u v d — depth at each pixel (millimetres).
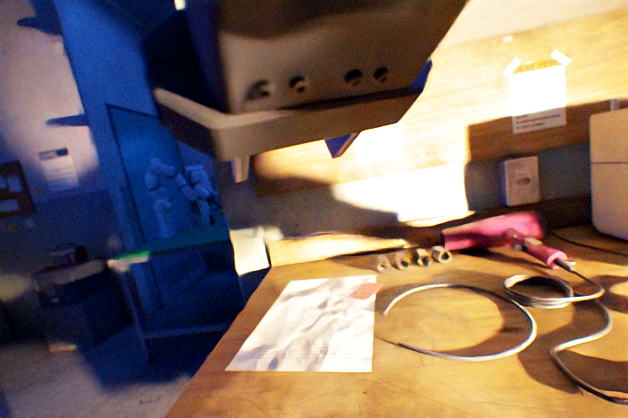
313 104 102
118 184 2575
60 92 2354
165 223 2256
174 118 95
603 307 377
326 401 310
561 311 392
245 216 816
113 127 2617
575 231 677
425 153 724
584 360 304
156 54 93
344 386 327
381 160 736
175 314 2673
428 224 754
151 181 2206
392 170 739
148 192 2941
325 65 86
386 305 490
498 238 627
